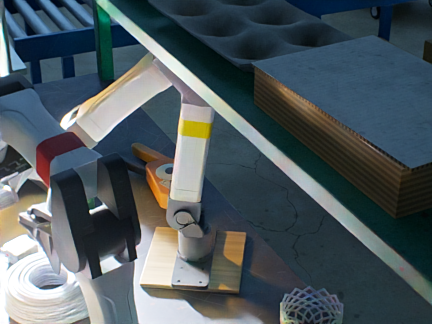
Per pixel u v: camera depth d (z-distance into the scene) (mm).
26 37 2763
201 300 1451
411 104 866
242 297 1458
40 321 1363
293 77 929
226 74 1084
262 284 1490
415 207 788
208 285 1467
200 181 1438
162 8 1233
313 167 868
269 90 961
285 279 1503
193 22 1180
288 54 989
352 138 819
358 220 784
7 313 1396
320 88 902
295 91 895
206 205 1724
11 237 1621
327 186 834
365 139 800
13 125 1007
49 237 1426
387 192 783
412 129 816
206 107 1356
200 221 1517
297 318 1407
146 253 1575
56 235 953
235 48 1114
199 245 1501
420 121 831
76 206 914
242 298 1455
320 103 869
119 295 975
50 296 1371
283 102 936
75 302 1370
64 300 1366
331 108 858
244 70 1084
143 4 1334
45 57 2819
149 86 1345
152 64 1319
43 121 999
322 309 1428
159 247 1577
